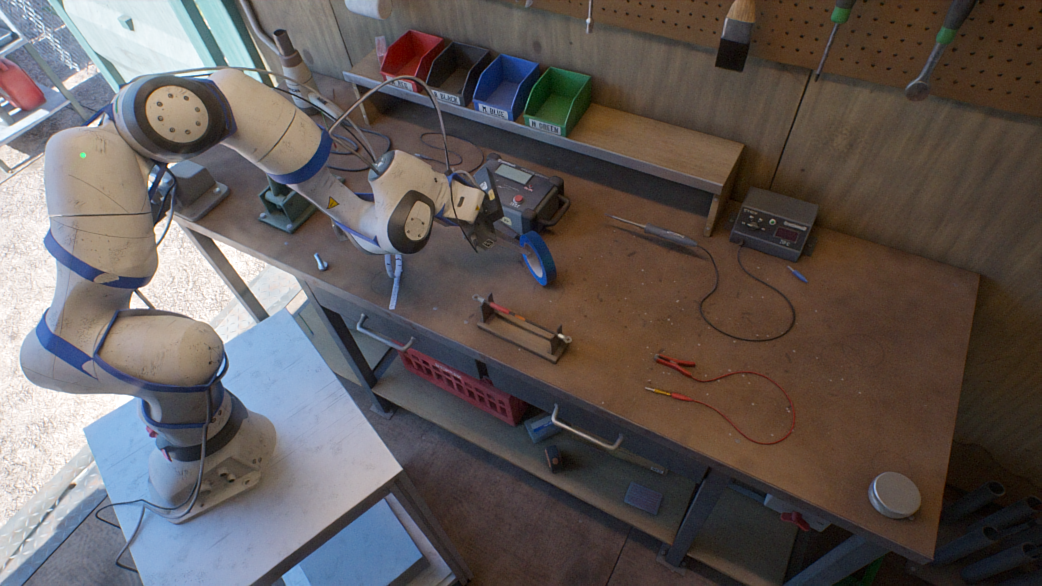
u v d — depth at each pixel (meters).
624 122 1.360
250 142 0.872
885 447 1.053
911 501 0.967
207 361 0.811
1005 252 1.196
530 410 1.907
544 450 1.826
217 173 1.600
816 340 1.186
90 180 0.743
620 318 1.247
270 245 1.434
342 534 1.663
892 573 1.746
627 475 1.764
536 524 1.889
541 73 1.426
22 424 2.226
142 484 1.076
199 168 1.505
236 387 1.181
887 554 1.776
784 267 1.296
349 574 1.601
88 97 3.442
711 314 1.238
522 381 1.273
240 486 1.052
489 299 1.218
